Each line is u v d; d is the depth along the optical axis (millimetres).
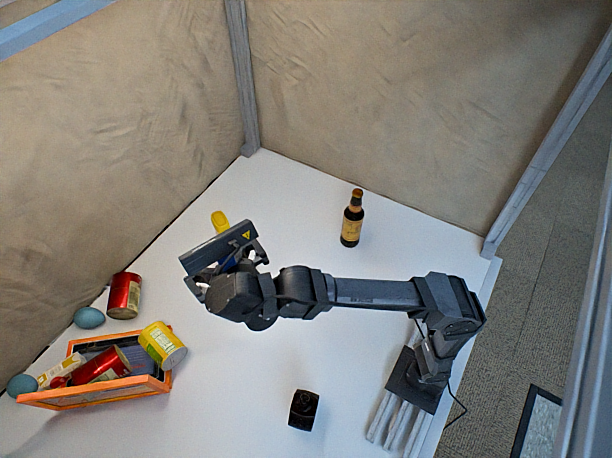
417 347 894
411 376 940
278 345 1068
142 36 936
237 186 1425
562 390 1770
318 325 1102
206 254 603
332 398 984
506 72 899
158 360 964
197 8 1049
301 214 1343
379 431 937
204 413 966
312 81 1214
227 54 1223
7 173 796
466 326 634
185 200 1354
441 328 633
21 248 889
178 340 1000
